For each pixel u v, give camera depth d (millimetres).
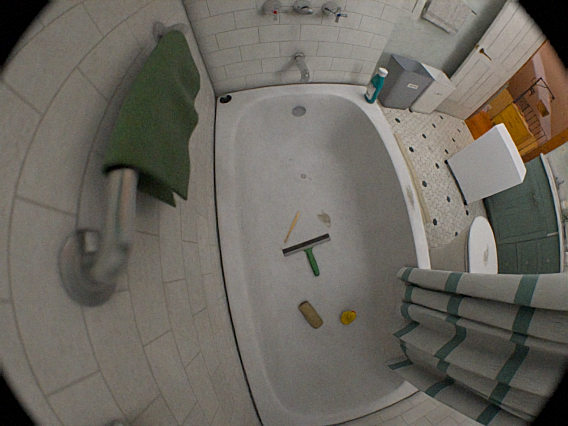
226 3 267
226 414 250
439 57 780
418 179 1111
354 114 718
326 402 497
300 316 835
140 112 123
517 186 624
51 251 63
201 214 446
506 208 782
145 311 176
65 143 75
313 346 796
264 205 932
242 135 705
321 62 572
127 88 154
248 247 651
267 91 673
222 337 403
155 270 223
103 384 64
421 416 274
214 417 206
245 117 679
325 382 621
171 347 201
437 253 888
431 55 795
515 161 481
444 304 353
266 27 391
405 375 394
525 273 532
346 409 435
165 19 179
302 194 953
